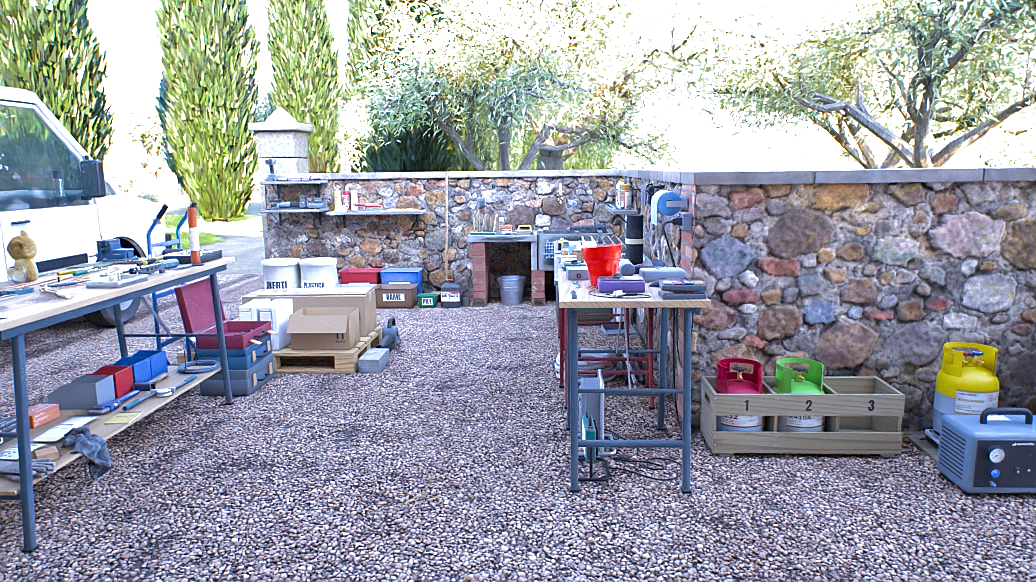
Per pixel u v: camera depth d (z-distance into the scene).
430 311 6.829
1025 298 3.482
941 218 3.442
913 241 3.459
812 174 3.408
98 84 11.254
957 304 3.504
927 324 3.524
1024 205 3.413
